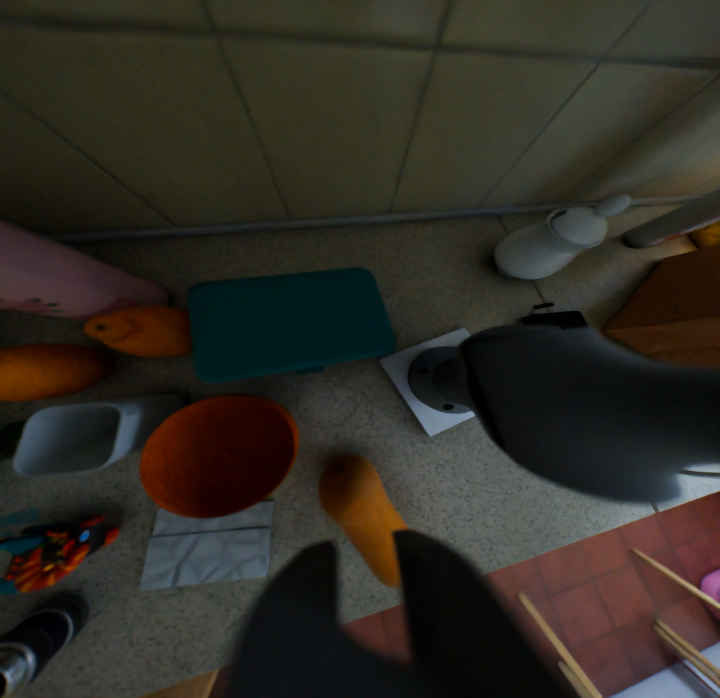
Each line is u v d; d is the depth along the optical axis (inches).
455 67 5.20
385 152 7.08
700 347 8.56
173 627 5.92
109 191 6.86
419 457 7.79
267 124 5.73
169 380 7.59
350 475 5.85
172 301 8.37
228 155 6.36
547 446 3.46
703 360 8.76
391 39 4.56
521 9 4.44
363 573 6.69
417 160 7.58
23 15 3.59
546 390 3.35
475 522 7.41
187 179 6.89
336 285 6.13
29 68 4.15
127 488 6.64
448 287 9.92
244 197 7.93
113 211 7.61
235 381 7.82
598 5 4.56
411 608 2.56
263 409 7.21
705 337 8.10
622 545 39.44
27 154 5.52
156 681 5.61
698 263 9.77
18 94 4.46
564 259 8.23
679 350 9.10
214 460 6.47
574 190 10.77
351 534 5.43
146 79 4.55
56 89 4.48
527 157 8.24
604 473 3.01
